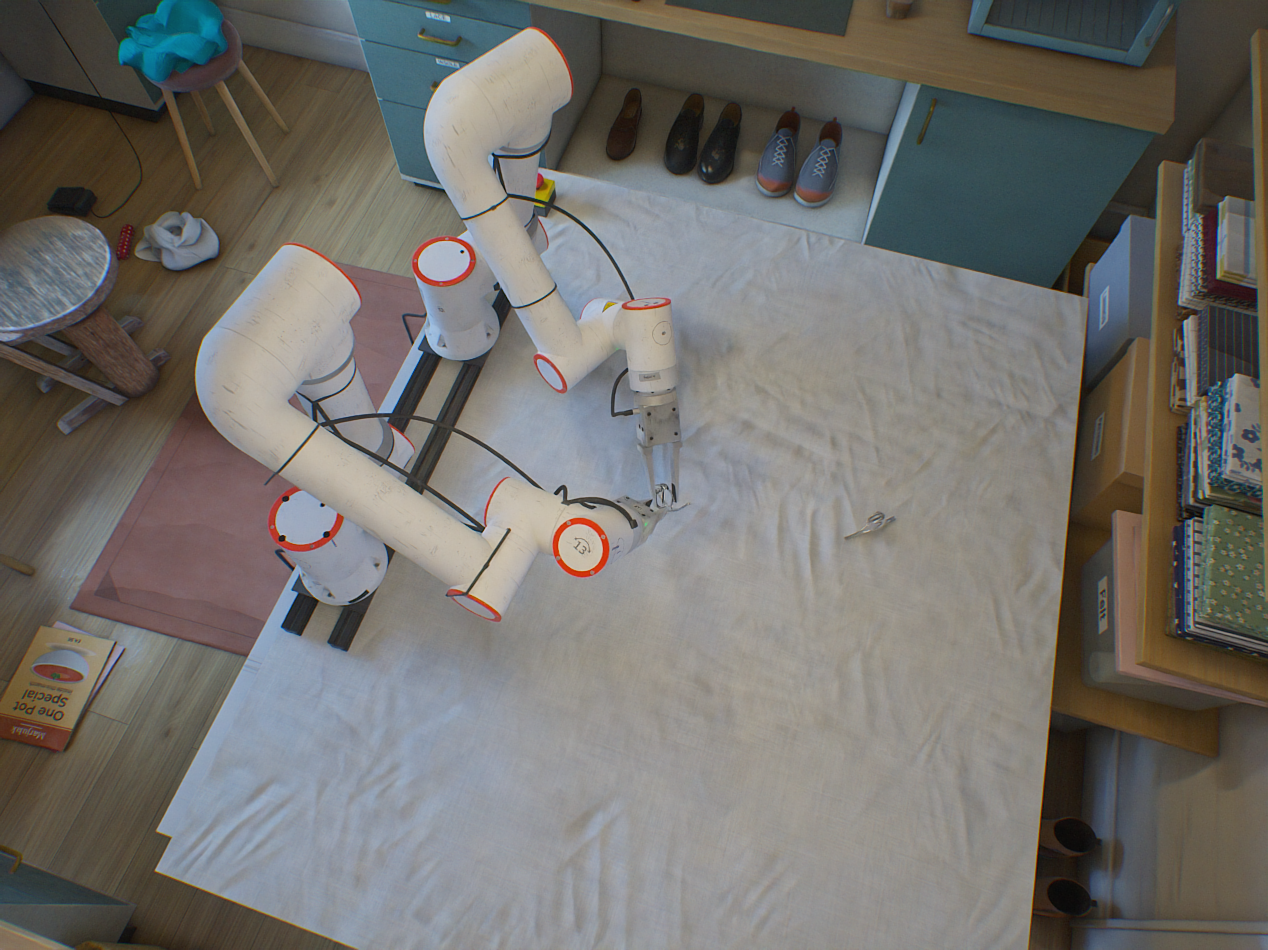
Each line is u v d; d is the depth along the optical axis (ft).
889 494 5.336
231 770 4.586
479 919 4.263
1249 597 4.320
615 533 3.729
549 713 4.724
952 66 6.528
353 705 4.743
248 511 8.034
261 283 3.324
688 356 5.811
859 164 9.119
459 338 5.509
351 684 4.796
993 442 5.506
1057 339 5.876
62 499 8.119
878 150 9.214
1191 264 5.559
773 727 4.689
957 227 7.860
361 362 8.803
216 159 10.158
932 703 4.749
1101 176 6.969
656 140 9.283
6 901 5.032
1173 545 4.749
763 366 5.774
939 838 4.433
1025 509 5.289
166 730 7.145
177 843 4.422
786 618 4.971
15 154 10.195
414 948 4.206
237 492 8.125
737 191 8.941
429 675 4.820
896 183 7.649
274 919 6.506
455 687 4.789
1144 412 5.646
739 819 4.475
